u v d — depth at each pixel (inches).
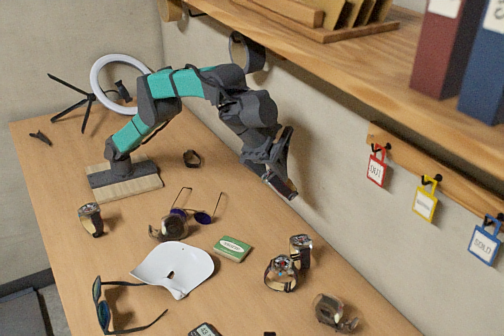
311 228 48.02
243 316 38.56
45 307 80.67
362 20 25.01
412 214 34.81
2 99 65.21
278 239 46.54
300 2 25.01
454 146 16.24
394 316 38.81
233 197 52.26
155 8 70.12
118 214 49.42
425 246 34.54
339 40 24.07
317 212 46.62
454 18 16.42
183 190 53.22
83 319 38.05
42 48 64.65
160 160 58.47
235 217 49.31
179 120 67.60
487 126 16.39
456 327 34.05
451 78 17.77
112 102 66.67
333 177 42.49
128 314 38.55
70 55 67.06
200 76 35.58
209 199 51.87
